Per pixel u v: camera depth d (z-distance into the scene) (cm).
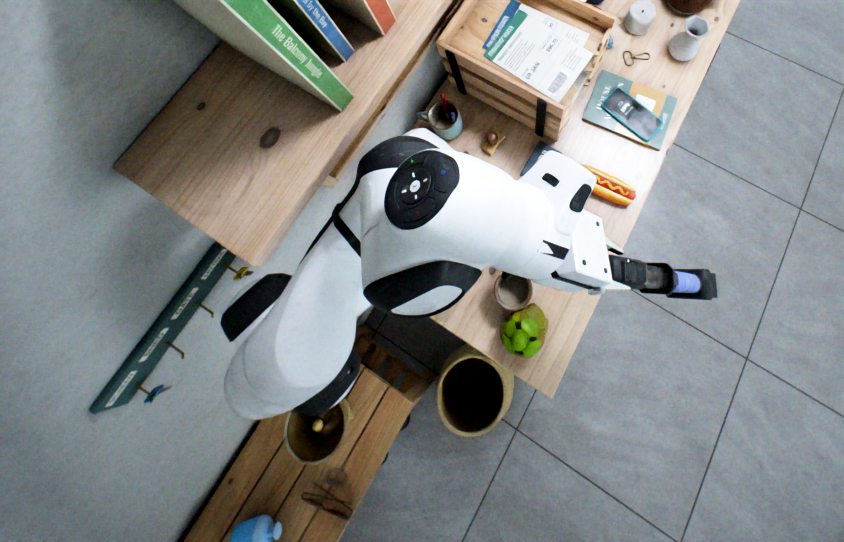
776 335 170.7
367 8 51.9
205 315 83.4
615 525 152.9
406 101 117.5
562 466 158.8
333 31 51.5
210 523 119.8
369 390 129.1
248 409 55.5
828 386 164.6
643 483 156.5
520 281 110.0
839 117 198.8
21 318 52.0
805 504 153.3
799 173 191.0
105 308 62.1
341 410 119.6
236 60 57.1
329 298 55.2
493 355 105.4
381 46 57.2
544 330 100.9
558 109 100.3
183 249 70.2
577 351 170.8
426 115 117.2
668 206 187.9
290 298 54.0
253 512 120.4
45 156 46.1
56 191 48.7
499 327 107.4
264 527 114.7
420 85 120.6
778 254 180.4
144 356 71.7
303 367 51.9
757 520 152.2
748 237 182.9
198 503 120.3
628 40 132.2
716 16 134.0
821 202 186.7
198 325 82.9
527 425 163.3
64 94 44.9
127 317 66.5
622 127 121.6
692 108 202.1
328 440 113.3
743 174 191.5
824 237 182.0
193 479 110.9
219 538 118.7
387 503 156.8
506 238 40.8
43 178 46.9
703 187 190.2
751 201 187.6
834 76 205.4
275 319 53.5
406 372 159.8
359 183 51.0
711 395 164.7
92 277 57.9
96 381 67.0
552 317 107.8
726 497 154.5
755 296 175.4
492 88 112.1
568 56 109.1
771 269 178.6
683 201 188.4
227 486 122.5
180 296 73.0
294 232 98.0
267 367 51.7
